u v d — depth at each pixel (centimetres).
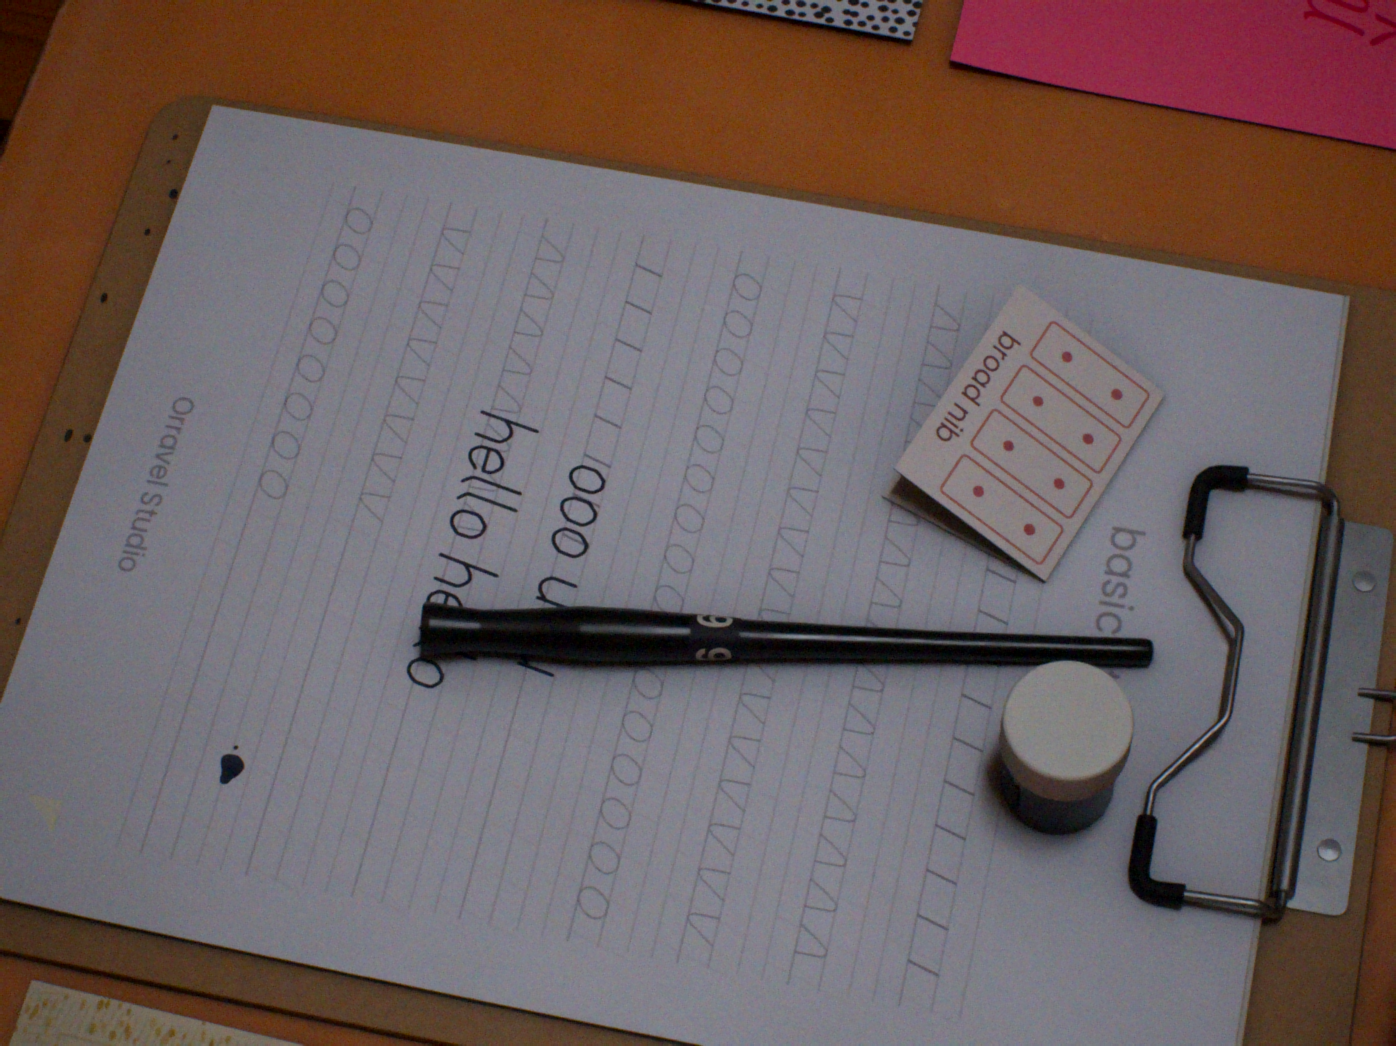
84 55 85.1
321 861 73.0
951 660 75.1
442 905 72.5
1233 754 73.8
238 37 85.2
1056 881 72.4
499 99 84.0
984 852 72.8
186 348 79.8
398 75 84.4
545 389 78.9
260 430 78.6
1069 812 71.7
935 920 72.0
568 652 74.6
